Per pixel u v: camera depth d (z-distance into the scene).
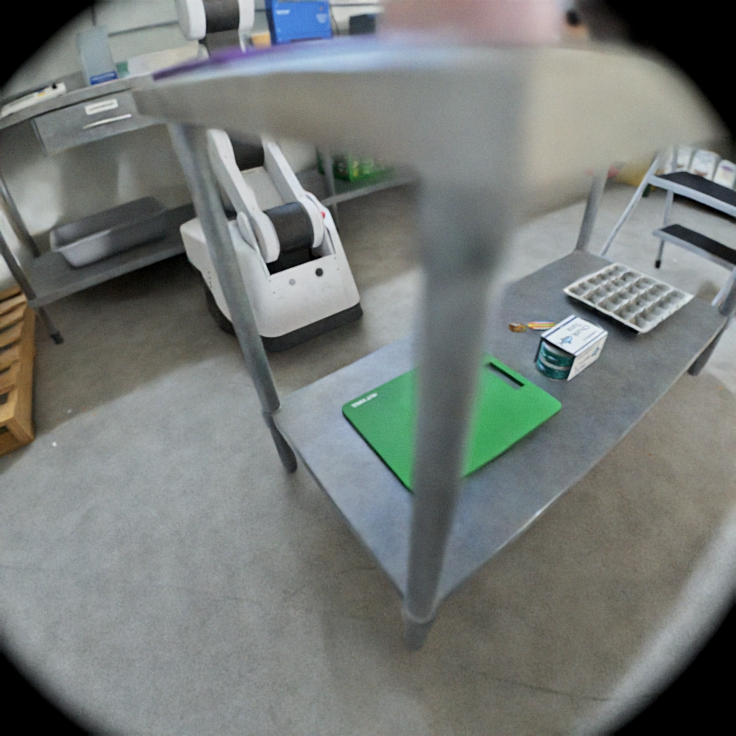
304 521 0.911
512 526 0.616
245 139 1.226
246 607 0.773
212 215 0.566
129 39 1.601
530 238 1.951
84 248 1.570
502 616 0.717
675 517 0.814
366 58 0.117
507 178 0.097
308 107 0.156
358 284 1.734
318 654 0.698
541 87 0.083
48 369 1.465
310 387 0.905
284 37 1.698
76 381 1.389
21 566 0.851
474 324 0.195
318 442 0.782
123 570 0.844
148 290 1.883
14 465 1.101
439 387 0.226
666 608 0.674
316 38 1.767
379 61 0.113
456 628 0.711
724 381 1.105
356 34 1.932
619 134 0.111
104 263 1.627
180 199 2.160
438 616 0.731
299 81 0.153
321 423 0.819
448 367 0.213
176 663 0.694
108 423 1.210
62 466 1.088
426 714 0.608
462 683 0.639
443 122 0.105
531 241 1.924
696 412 1.030
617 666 0.616
